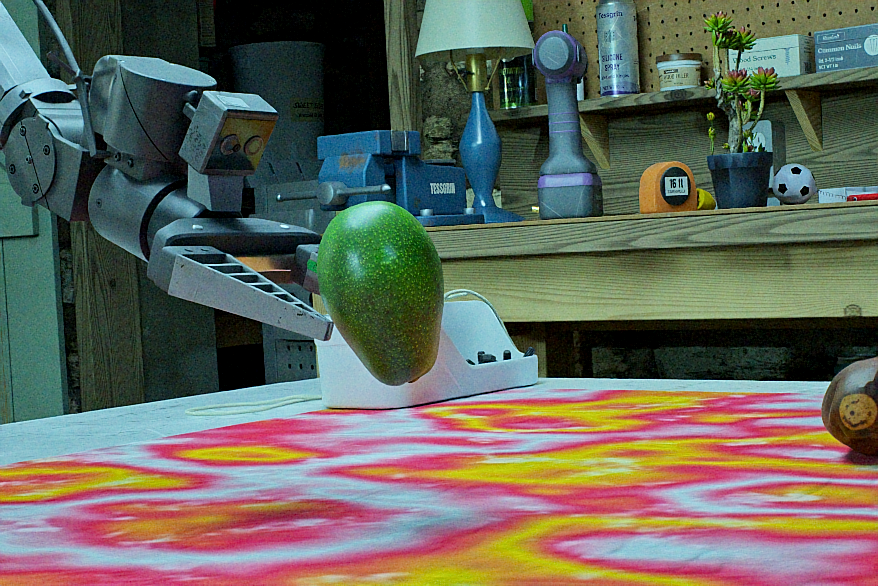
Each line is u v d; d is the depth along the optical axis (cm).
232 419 138.3
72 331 366.6
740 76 190.3
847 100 242.2
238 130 89.2
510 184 281.2
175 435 127.8
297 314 81.8
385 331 81.1
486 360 149.0
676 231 193.6
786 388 138.5
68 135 97.4
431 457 106.6
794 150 248.0
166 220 90.8
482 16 249.1
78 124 98.7
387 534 79.6
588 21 269.0
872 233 178.5
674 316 199.0
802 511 79.5
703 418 119.7
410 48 300.5
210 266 83.7
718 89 194.4
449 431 120.4
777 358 257.6
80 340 362.0
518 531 78.4
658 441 108.3
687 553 70.9
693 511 81.2
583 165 211.1
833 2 242.3
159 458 114.0
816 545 71.1
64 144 96.1
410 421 128.4
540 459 102.9
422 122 302.8
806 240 183.4
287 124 504.4
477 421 125.9
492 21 249.3
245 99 90.4
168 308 385.0
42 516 91.1
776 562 68.0
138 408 152.9
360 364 138.4
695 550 71.5
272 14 545.6
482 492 90.9
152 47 382.8
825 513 78.7
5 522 89.7
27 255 358.1
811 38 241.4
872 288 183.0
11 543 82.9
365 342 81.8
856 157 241.9
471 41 248.2
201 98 88.9
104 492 99.0
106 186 93.7
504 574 68.7
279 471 104.0
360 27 583.2
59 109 99.8
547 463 100.9
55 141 96.7
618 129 267.1
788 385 140.9
